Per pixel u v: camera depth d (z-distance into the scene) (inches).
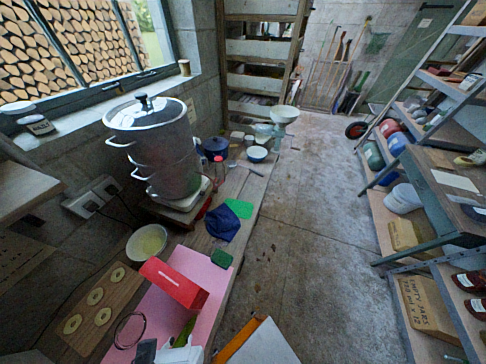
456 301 33.97
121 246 29.21
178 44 36.89
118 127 16.29
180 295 17.39
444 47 104.65
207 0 34.53
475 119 56.93
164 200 27.91
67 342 20.15
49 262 21.19
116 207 28.23
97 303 22.90
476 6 51.11
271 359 22.41
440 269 38.31
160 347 20.38
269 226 66.84
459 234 34.18
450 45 103.25
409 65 115.31
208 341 20.88
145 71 31.73
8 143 15.29
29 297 20.25
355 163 97.20
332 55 126.10
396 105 74.51
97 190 22.74
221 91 52.32
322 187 82.86
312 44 125.67
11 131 18.50
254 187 39.93
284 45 38.54
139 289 24.69
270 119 53.38
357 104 143.39
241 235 31.10
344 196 78.91
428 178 43.80
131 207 31.35
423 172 45.86
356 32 113.06
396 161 60.04
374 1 101.10
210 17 37.00
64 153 19.41
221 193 38.37
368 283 53.01
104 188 23.59
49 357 19.67
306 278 53.71
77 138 20.18
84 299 23.20
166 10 32.16
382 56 116.88
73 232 22.87
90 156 22.12
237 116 67.92
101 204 23.87
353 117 142.94
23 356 17.87
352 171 92.02
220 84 50.38
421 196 45.31
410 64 114.79
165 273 18.85
